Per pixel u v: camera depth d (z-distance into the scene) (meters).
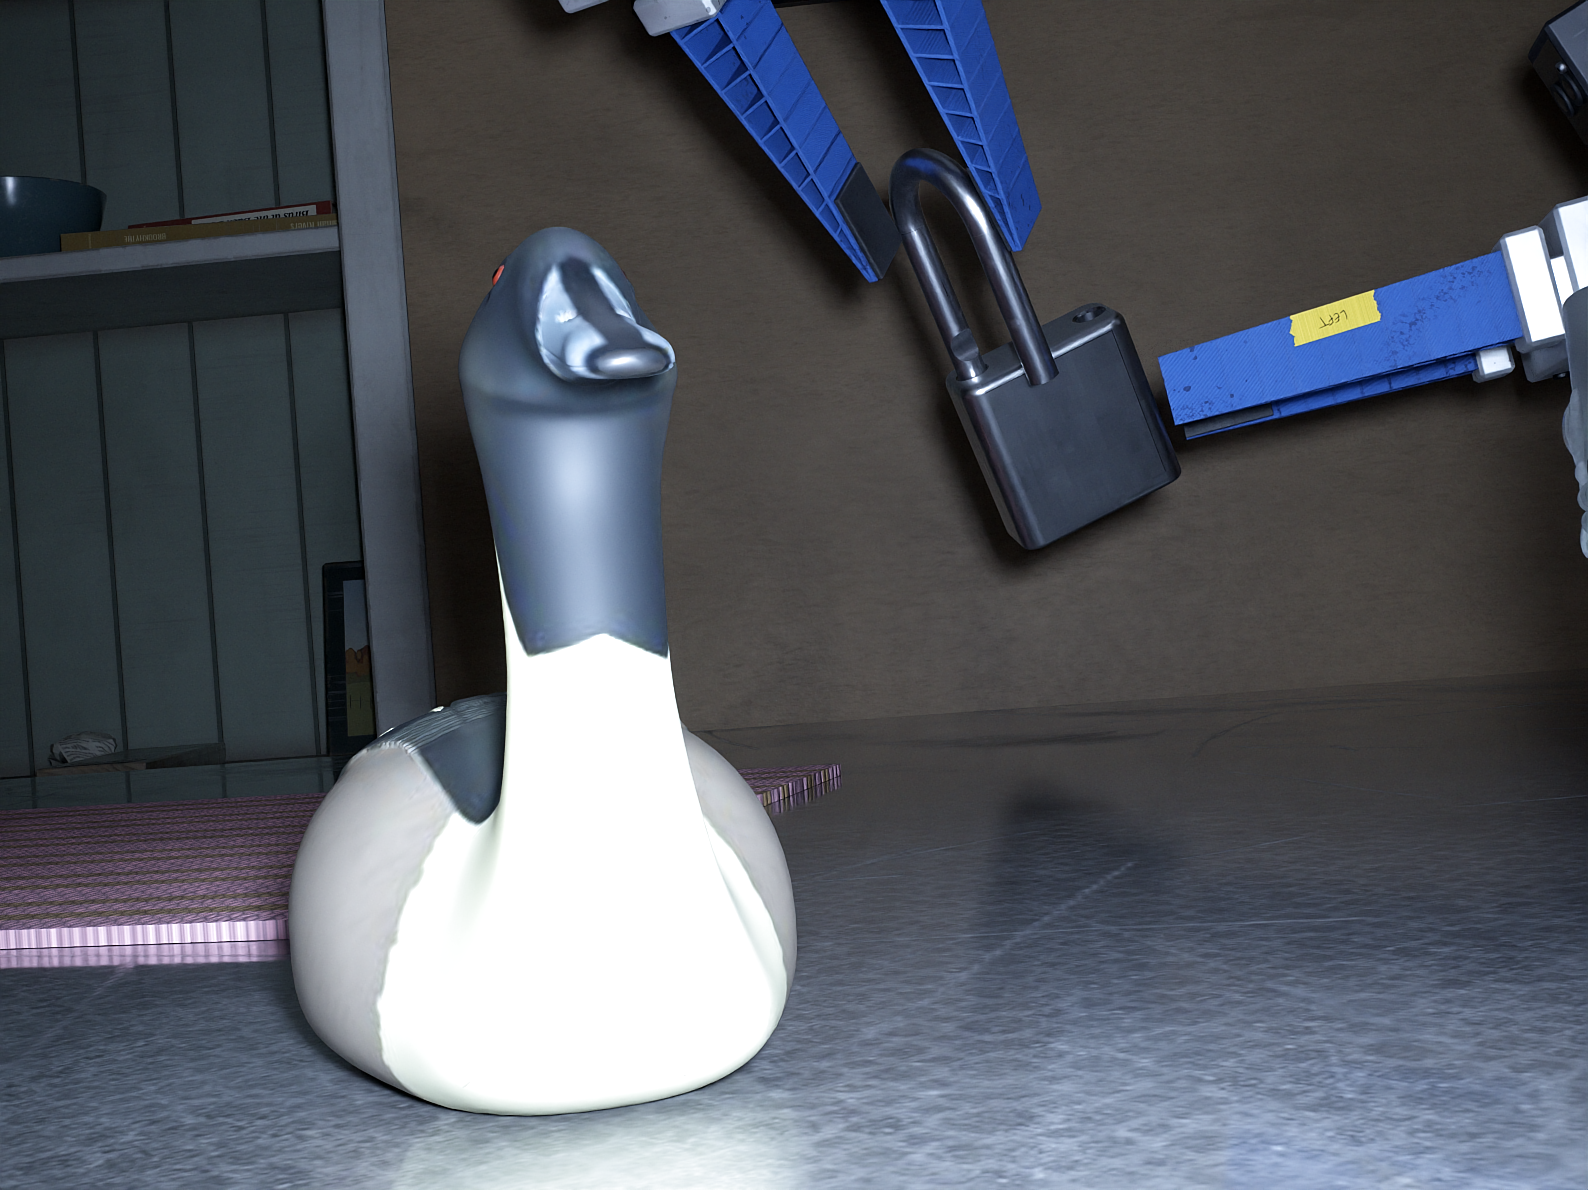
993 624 1.375
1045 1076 0.248
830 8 1.387
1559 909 0.337
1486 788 0.524
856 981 0.321
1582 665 1.338
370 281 1.421
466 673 1.411
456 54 1.413
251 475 1.806
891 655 1.382
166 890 0.487
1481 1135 0.208
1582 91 0.628
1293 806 0.517
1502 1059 0.239
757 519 1.391
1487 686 0.948
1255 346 0.614
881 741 0.889
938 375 1.380
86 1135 0.256
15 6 1.829
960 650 1.378
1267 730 0.780
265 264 1.569
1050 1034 0.271
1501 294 0.586
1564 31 0.626
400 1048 0.246
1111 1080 0.243
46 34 1.826
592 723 0.230
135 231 1.567
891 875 0.444
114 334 1.819
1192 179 1.363
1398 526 1.349
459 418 1.412
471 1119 0.249
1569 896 0.349
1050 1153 0.214
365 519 1.420
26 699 1.825
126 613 1.817
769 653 1.390
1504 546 1.343
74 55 1.822
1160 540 1.365
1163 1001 0.287
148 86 1.816
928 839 0.506
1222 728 0.809
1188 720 0.872
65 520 1.823
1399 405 1.350
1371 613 1.351
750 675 1.392
